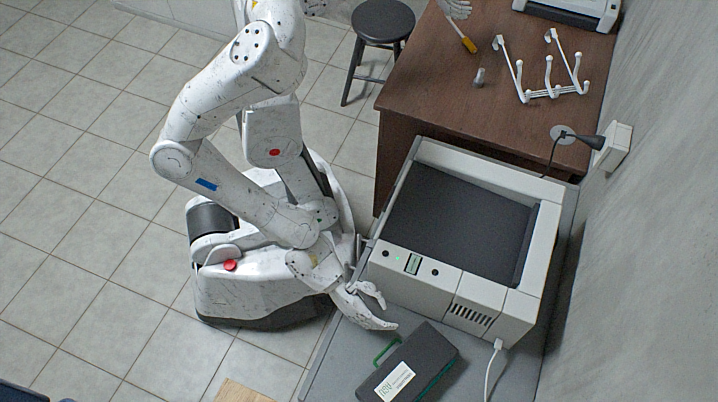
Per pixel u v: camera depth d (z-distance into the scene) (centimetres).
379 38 210.3
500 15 174.1
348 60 267.2
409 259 106.6
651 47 120.7
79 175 226.4
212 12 256.8
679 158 80.1
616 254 92.9
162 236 210.1
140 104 249.5
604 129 138.3
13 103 249.3
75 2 291.5
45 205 217.9
